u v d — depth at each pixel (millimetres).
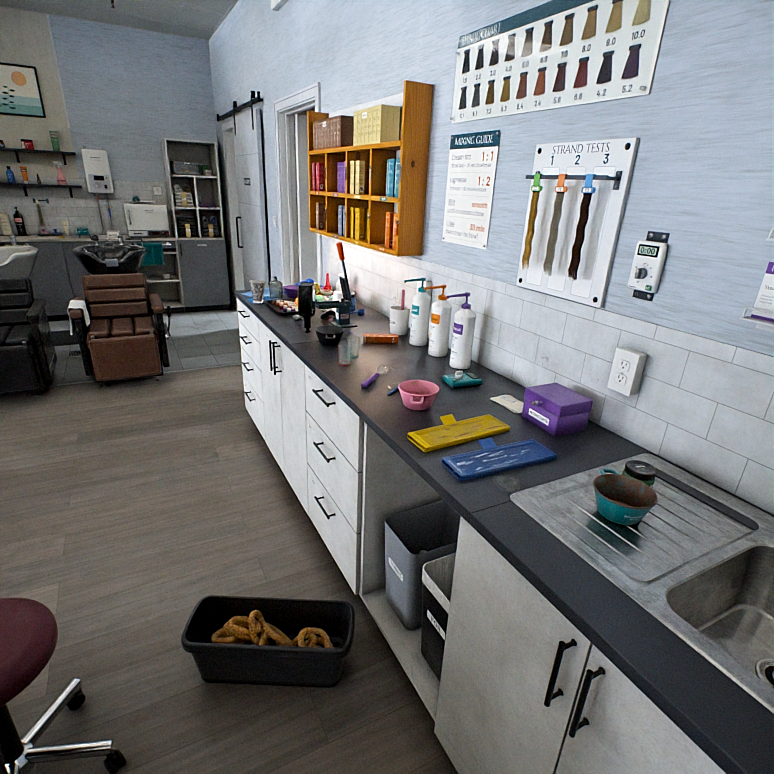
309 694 1619
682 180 1171
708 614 988
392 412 1509
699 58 1100
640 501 1080
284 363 2301
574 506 1101
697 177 1140
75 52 5044
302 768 1414
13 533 2275
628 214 1308
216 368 4366
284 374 2330
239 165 4835
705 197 1131
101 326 3812
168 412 3511
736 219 1081
